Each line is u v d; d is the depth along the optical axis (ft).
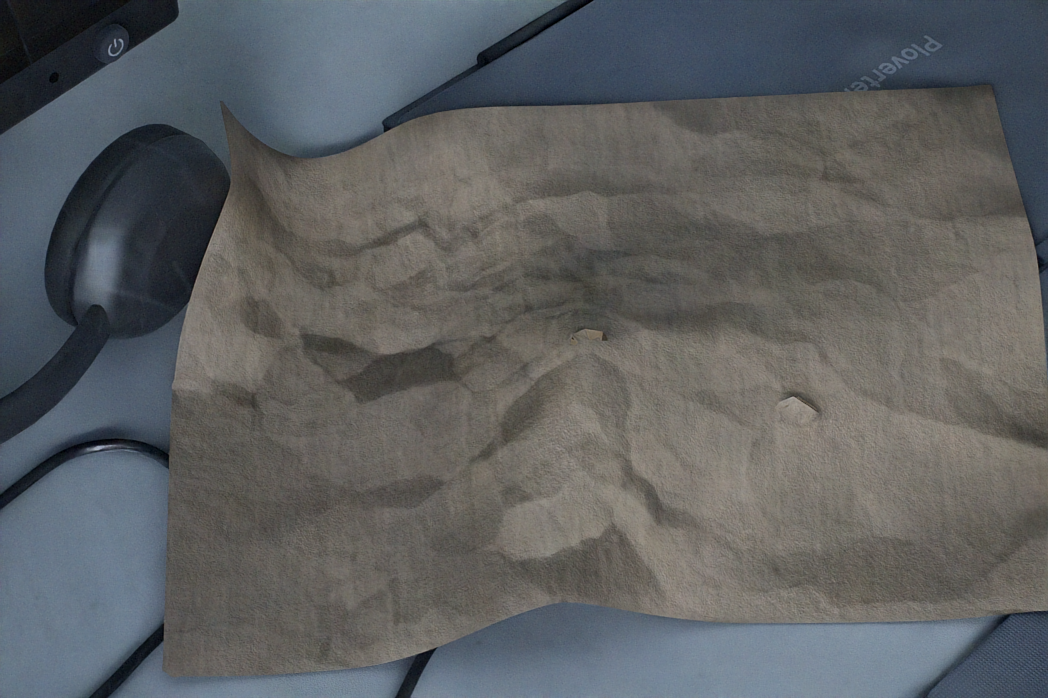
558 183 3.034
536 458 2.704
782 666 2.665
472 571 2.669
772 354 2.822
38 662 2.671
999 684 2.635
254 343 2.956
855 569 2.741
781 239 2.970
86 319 2.830
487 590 2.643
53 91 2.594
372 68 3.311
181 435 2.850
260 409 2.901
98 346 2.859
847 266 2.937
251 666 2.657
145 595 2.729
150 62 3.318
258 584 2.729
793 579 2.728
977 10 3.263
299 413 2.899
